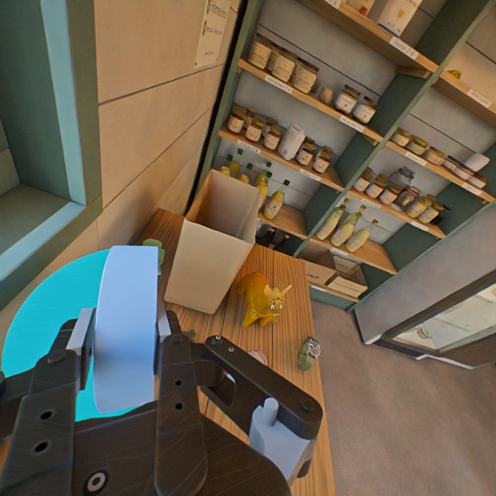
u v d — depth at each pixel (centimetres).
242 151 139.8
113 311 11.3
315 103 102.9
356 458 128.9
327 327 187.7
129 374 11.3
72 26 19.3
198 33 53.6
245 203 58.3
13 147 26.4
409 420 158.9
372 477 125.6
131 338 11.2
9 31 19.5
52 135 25.1
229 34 87.0
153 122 46.6
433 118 131.5
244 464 6.2
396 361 192.4
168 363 9.1
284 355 56.5
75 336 9.9
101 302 11.2
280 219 155.8
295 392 8.7
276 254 82.8
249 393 9.0
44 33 19.4
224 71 105.1
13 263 22.9
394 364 189.1
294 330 62.9
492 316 160.1
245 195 56.7
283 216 160.3
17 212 26.7
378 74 120.2
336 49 114.9
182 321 52.2
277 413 8.2
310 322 67.1
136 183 49.1
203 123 99.7
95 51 22.8
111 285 11.8
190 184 126.9
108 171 36.1
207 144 136.2
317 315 192.5
